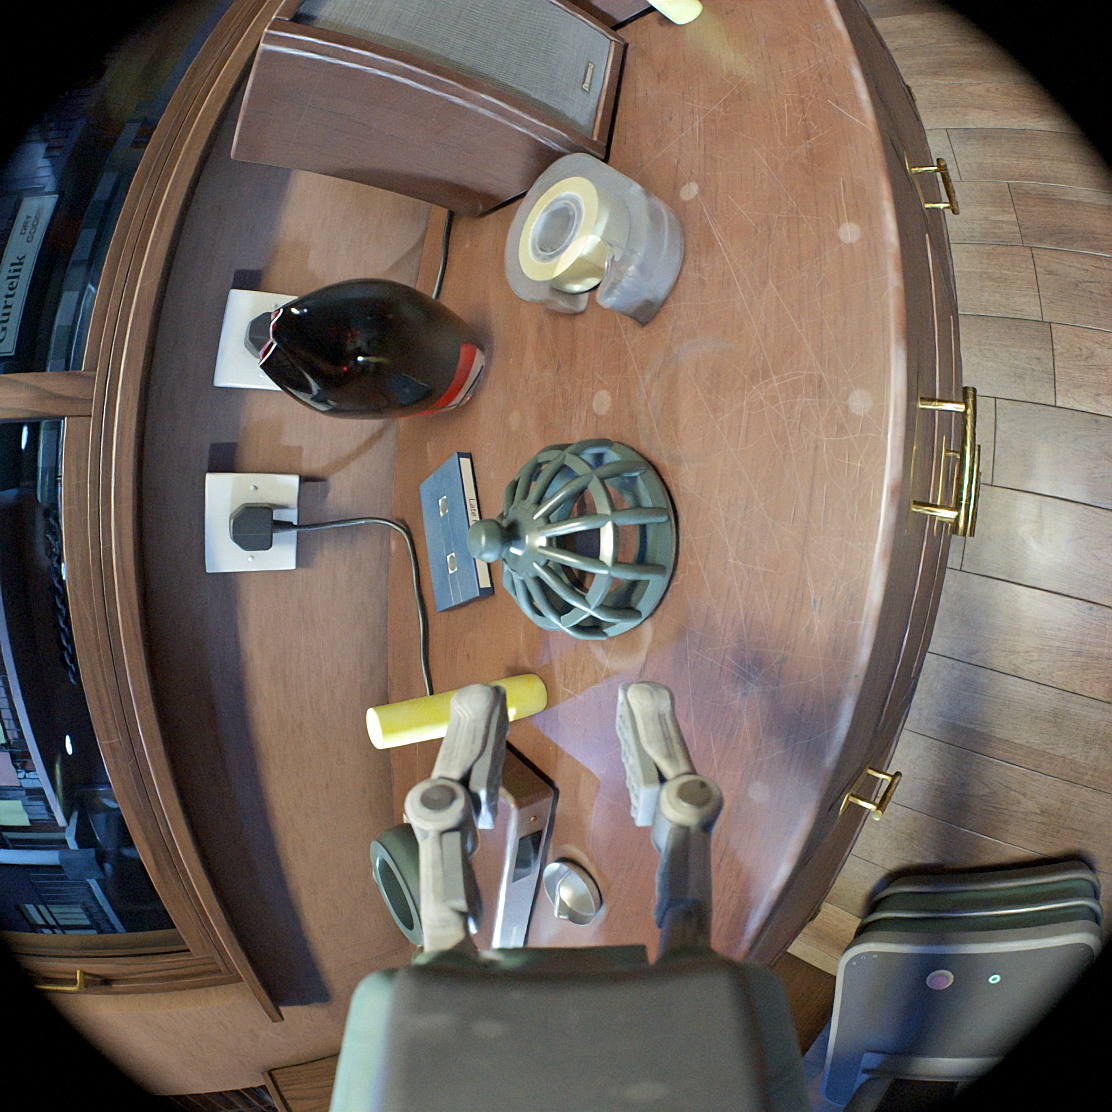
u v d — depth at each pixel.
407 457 0.422
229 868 0.385
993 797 0.542
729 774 0.186
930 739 0.660
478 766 0.095
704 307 0.189
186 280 0.287
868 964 0.463
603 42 0.189
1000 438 0.561
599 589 0.194
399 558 0.439
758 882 0.170
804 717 0.162
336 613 0.444
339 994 0.492
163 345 0.290
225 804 0.382
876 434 0.139
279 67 0.120
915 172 0.244
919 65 0.442
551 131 0.196
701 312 0.190
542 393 0.274
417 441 0.405
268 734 0.411
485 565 0.317
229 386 0.335
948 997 0.334
